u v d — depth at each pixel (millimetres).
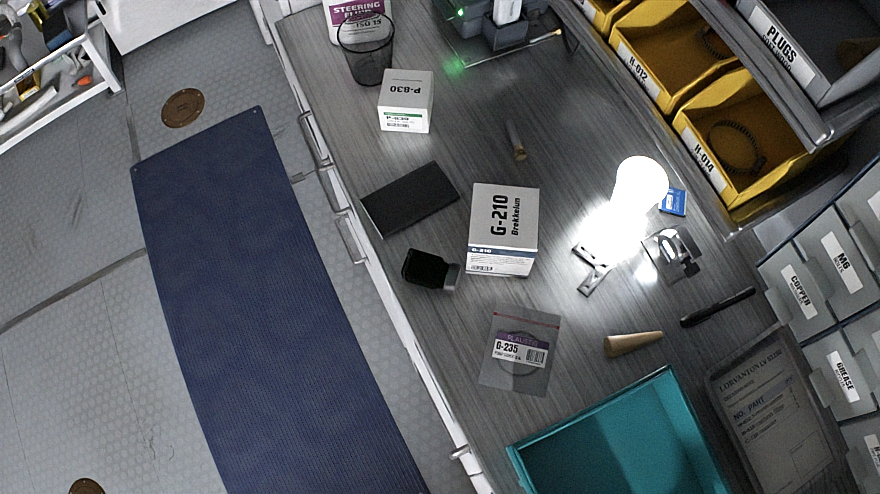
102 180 1886
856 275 413
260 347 1679
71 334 1672
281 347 1681
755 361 771
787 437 728
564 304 806
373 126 906
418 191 854
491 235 729
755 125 575
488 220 736
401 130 900
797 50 354
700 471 696
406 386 1651
